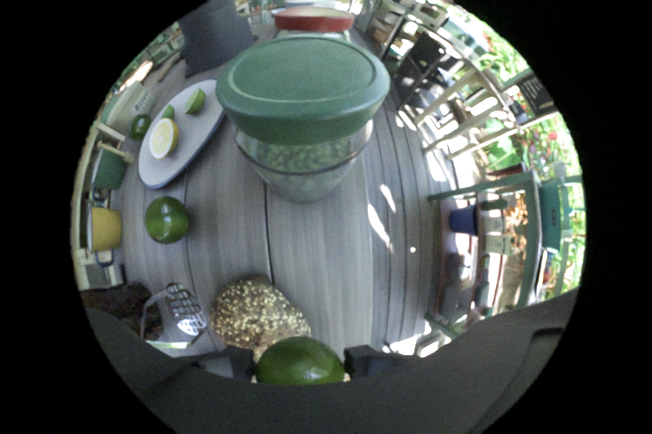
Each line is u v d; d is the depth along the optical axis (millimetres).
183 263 132
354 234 159
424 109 961
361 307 161
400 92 930
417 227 1052
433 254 1081
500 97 242
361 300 161
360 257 160
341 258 158
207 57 96
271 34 140
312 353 58
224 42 84
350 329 159
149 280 119
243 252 144
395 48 860
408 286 1044
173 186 129
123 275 97
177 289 129
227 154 141
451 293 861
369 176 1001
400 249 1031
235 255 143
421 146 1072
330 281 156
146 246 120
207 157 137
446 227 949
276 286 148
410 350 1066
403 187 1038
